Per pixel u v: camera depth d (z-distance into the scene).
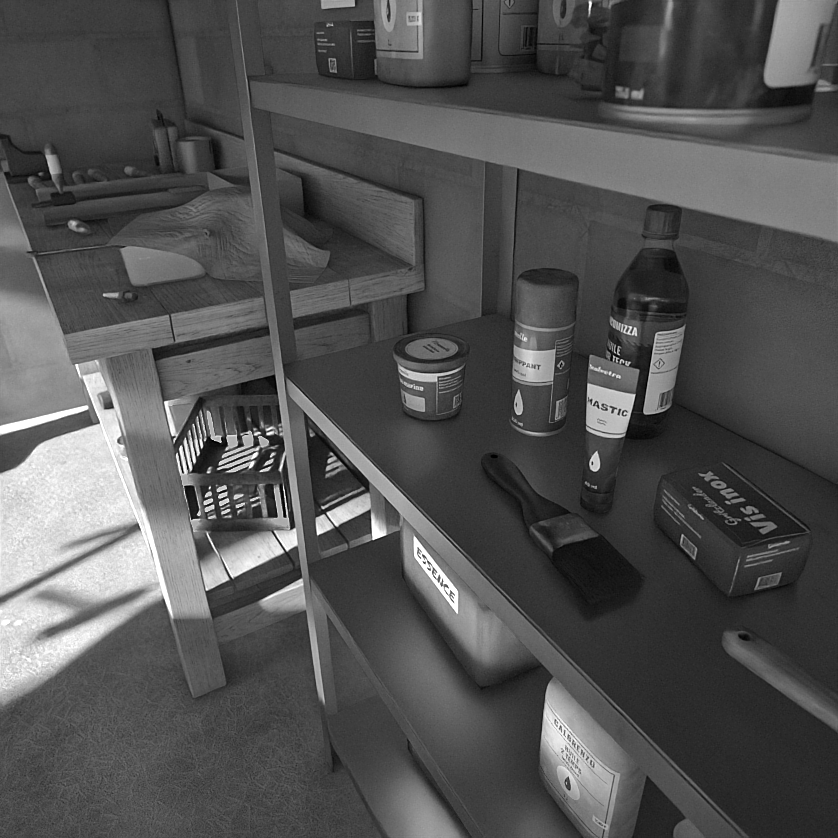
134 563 1.913
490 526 0.646
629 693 0.482
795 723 0.459
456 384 0.807
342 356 0.989
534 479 0.712
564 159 0.378
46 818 1.295
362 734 1.299
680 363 0.832
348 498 1.815
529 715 0.886
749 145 0.287
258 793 1.329
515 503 0.677
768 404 0.743
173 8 2.281
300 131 1.640
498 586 0.578
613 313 0.733
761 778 0.426
